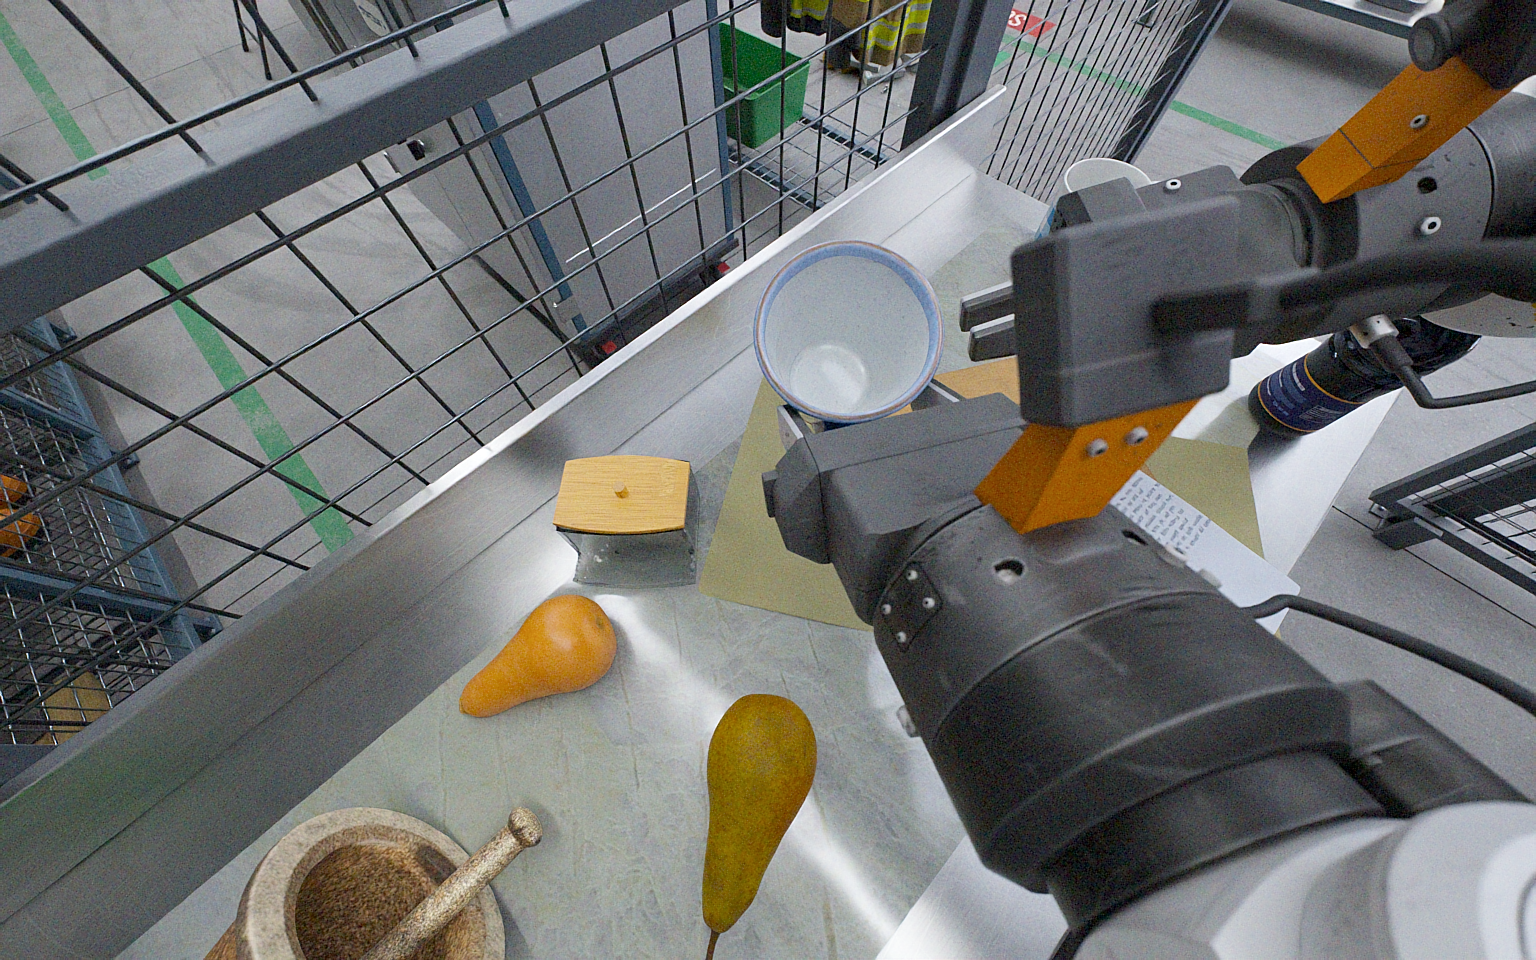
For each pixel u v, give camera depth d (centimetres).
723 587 42.1
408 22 83.8
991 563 13.3
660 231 141.5
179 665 32.0
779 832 30.3
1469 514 124.1
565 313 135.6
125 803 34.7
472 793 36.3
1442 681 119.7
